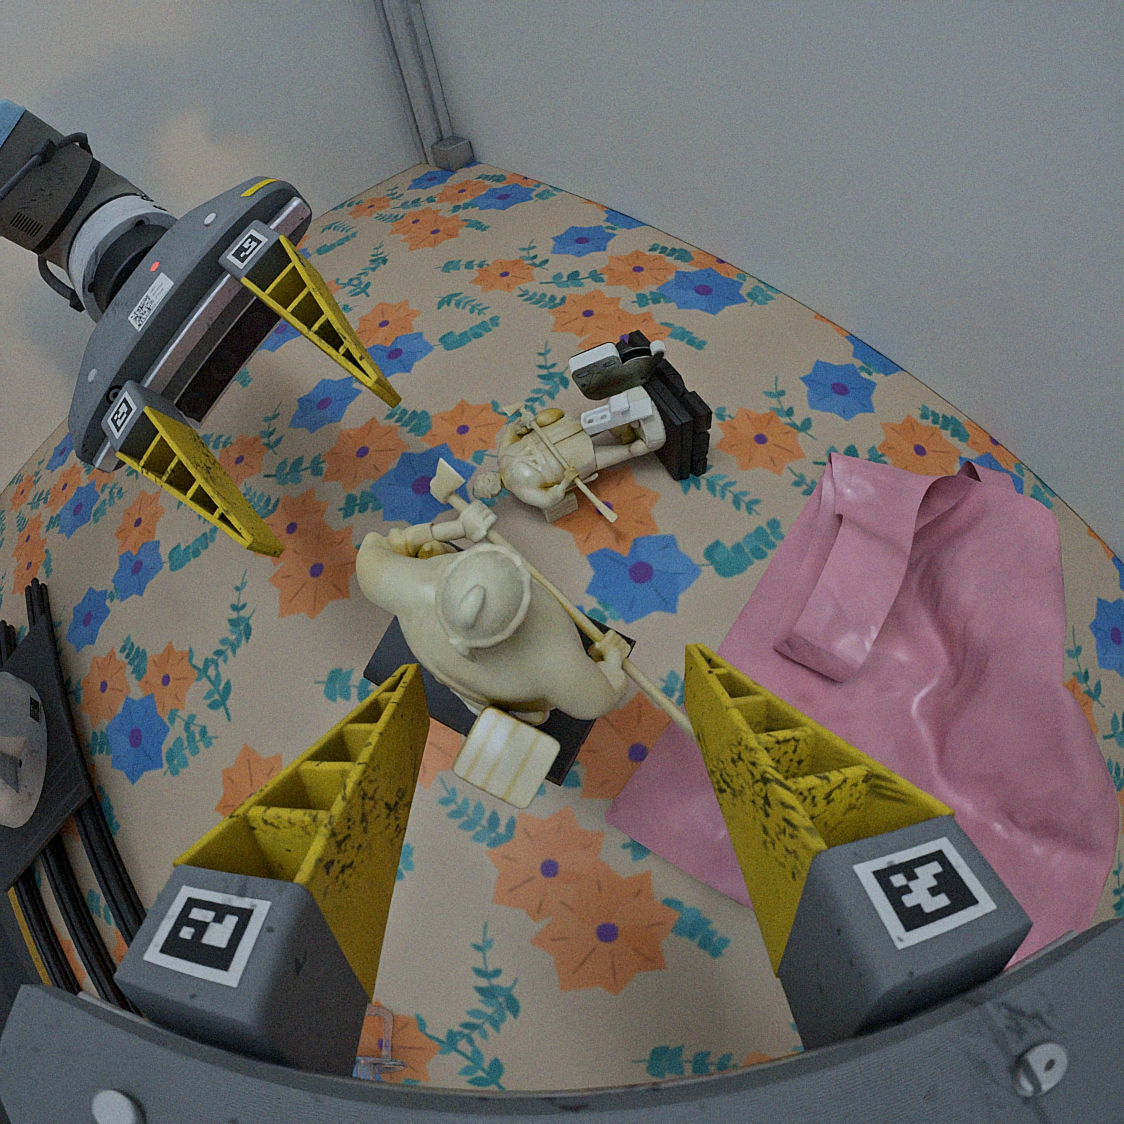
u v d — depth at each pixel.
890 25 0.188
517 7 0.370
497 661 0.103
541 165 0.552
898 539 0.293
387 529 0.376
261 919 0.052
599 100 0.418
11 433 0.466
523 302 0.467
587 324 0.445
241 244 0.167
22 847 0.260
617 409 0.317
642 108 0.394
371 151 0.596
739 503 0.355
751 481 0.361
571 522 0.362
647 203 0.486
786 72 0.274
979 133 0.205
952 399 0.370
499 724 0.112
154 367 0.178
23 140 0.119
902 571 0.273
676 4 0.278
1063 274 0.224
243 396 0.465
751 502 0.354
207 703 0.332
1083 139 0.147
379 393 0.158
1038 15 0.103
